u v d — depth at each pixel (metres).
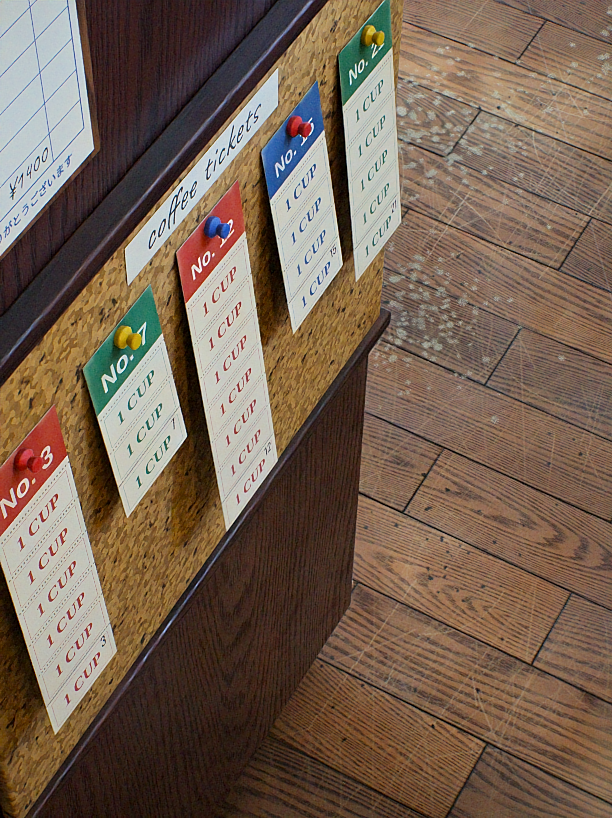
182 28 0.712
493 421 1.560
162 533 0.899
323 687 1.404
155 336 0.776
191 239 0.776
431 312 1.631
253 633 1.159
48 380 0.710
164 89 0.720
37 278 0.684
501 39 1.849
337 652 1.422
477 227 1.694
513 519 1.500
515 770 1.365
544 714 1.393
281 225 0.850
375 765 1.365
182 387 0.842
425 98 1.795
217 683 1.132
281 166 0.829
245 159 0.797
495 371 1.592
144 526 0.872
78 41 0.601
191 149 0.731
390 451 1.539
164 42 0.703
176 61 0.719
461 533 1.491
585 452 1.542
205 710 1.133
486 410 1.566
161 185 0.719
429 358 1.600
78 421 0.751
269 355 0.933
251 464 0.909
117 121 0.694
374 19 0.865
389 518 1.498
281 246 0.857
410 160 1.744
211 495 0.942
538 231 1.692
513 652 1.425
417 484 1.519
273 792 1.351
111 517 0.829
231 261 0.816
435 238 1.684
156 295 0.771
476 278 1.656
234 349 0.849
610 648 1.429
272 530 1.103
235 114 0.767
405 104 1.790
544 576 1.467
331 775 1.360
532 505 1.508
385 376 1.587
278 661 1.244
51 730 0.872
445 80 1.812
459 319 1.627
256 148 0.803
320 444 1.119
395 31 0.903
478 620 1.442
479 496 1.513
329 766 1.365
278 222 0.846
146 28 0.684
